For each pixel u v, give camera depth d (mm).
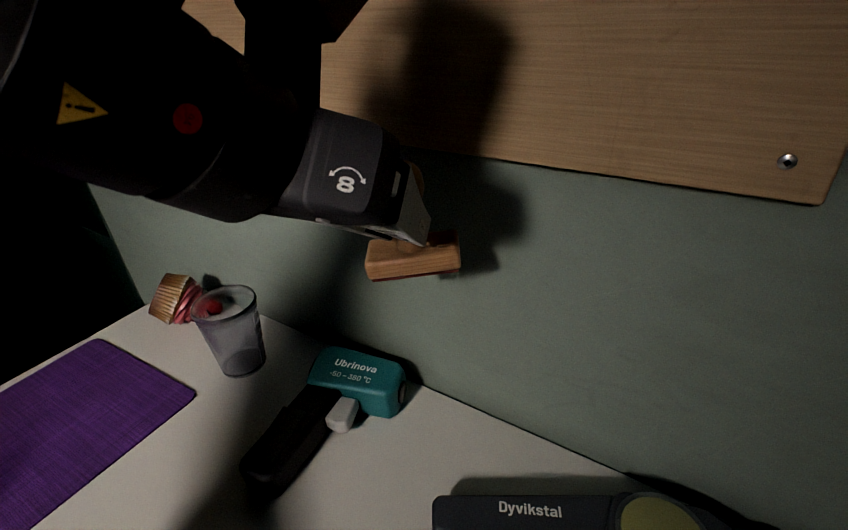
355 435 432
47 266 1452
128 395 488
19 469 417
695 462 343
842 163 216
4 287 1499
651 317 306
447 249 287
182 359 536
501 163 312
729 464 328
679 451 346
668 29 217
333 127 163
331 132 163
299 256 496
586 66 244
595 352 345
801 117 206
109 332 587
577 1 232
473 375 434
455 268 290
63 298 1528
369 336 497
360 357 463
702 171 238
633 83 236
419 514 365
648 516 320
